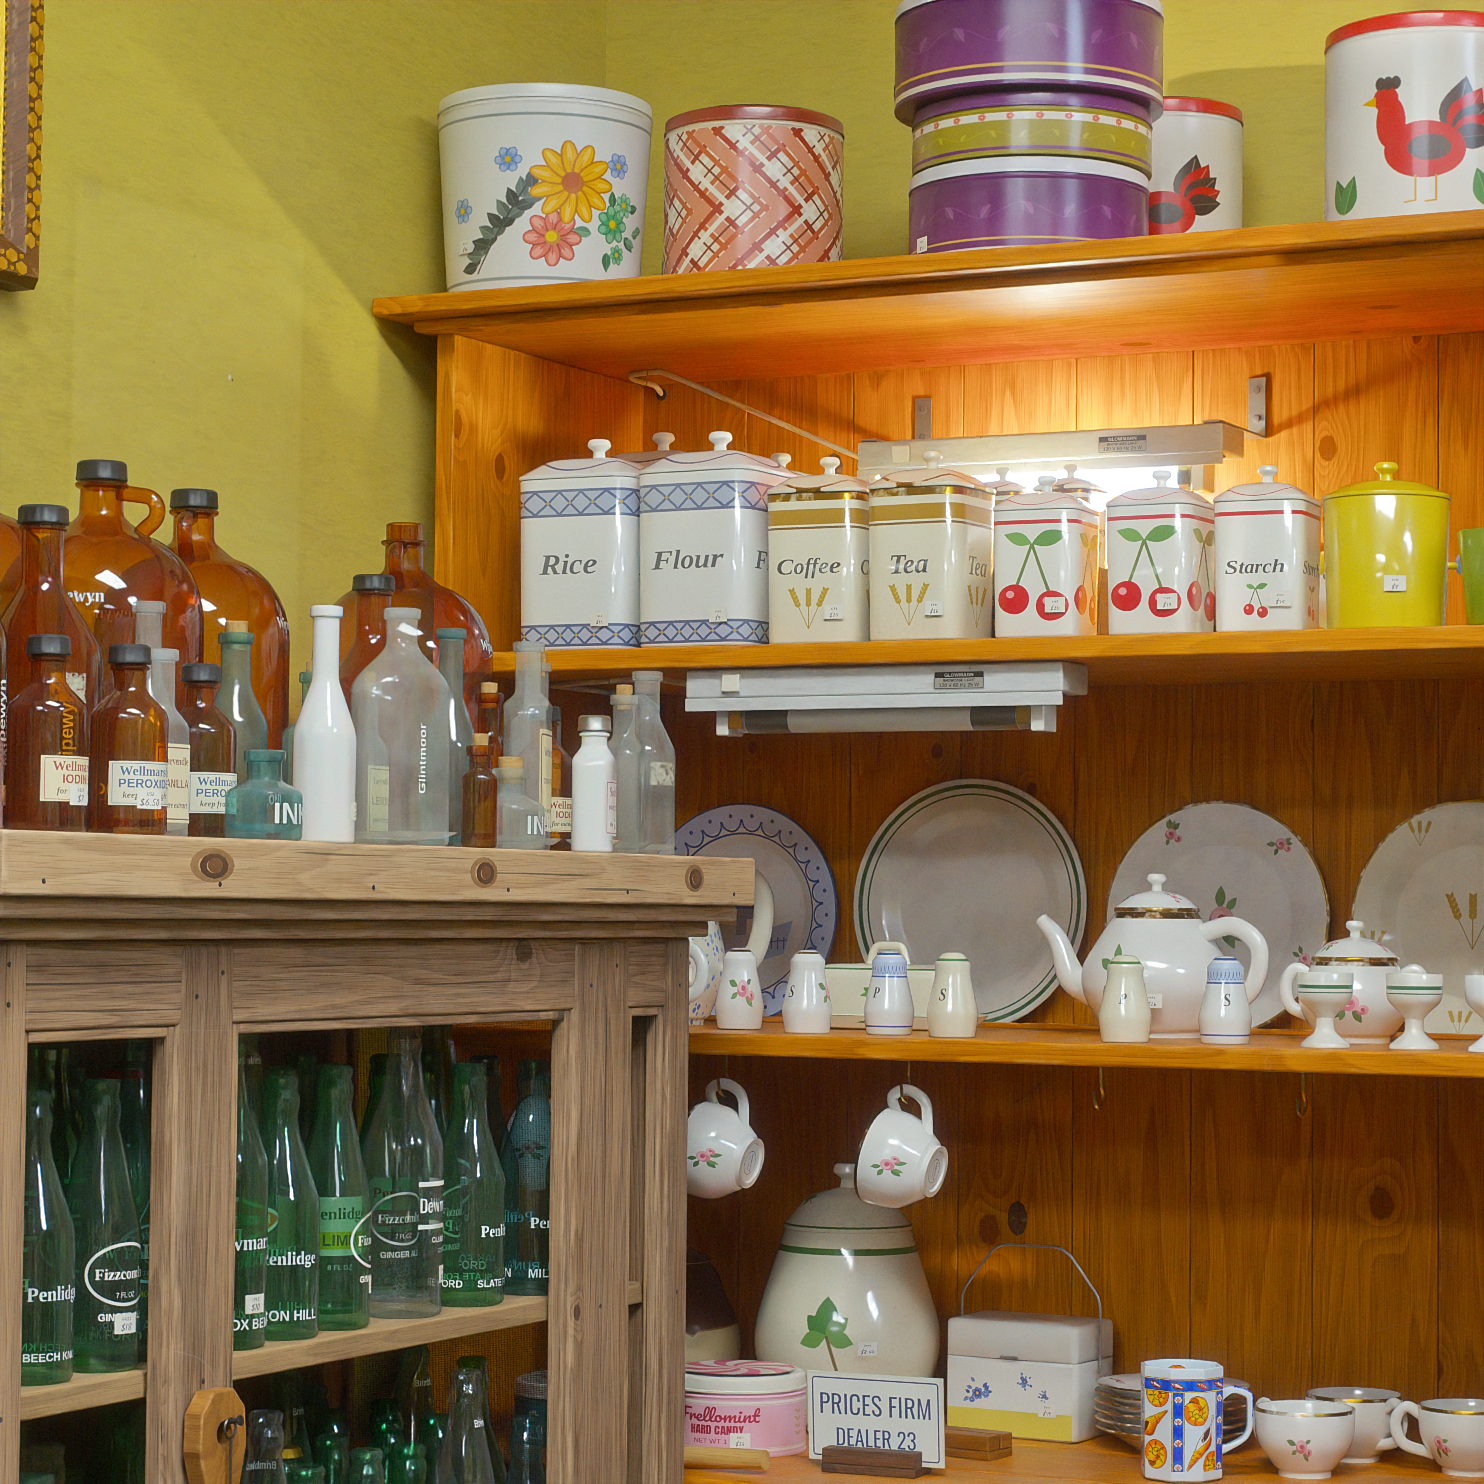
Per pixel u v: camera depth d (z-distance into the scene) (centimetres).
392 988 276.7
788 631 336.8
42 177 305.2
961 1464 331.6
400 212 355.3
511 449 361.0
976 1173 364.0
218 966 256.1
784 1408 335.8
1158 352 359.3
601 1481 304.3
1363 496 312.3
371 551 349.8
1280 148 357.2
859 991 350.3
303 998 265.9
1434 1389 341.7
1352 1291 345.7
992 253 320.0
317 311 342.0
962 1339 351.2
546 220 346.5
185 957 252.8
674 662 339.7
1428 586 312.3
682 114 349.9
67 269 308.1
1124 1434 337.9
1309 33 356.4
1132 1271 355.9
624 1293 308.4
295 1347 267.9
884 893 367.9
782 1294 352.9
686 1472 325.3
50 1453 299.8
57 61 307.3
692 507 341.2
